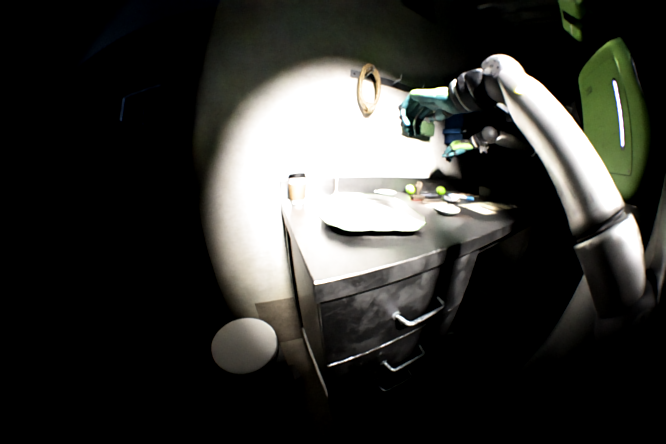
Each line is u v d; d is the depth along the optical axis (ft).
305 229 1.365
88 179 1.556
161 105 5.761
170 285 3.836
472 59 3.117
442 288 1.340
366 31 2.064
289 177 1.941
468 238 1.273
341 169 2.653
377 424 1.656
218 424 1.159
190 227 8.364
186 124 7.025
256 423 1.424
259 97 1.875
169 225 6.673
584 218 0.268
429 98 0.862
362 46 2.145
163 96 5.620
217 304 3.715
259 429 1.340
